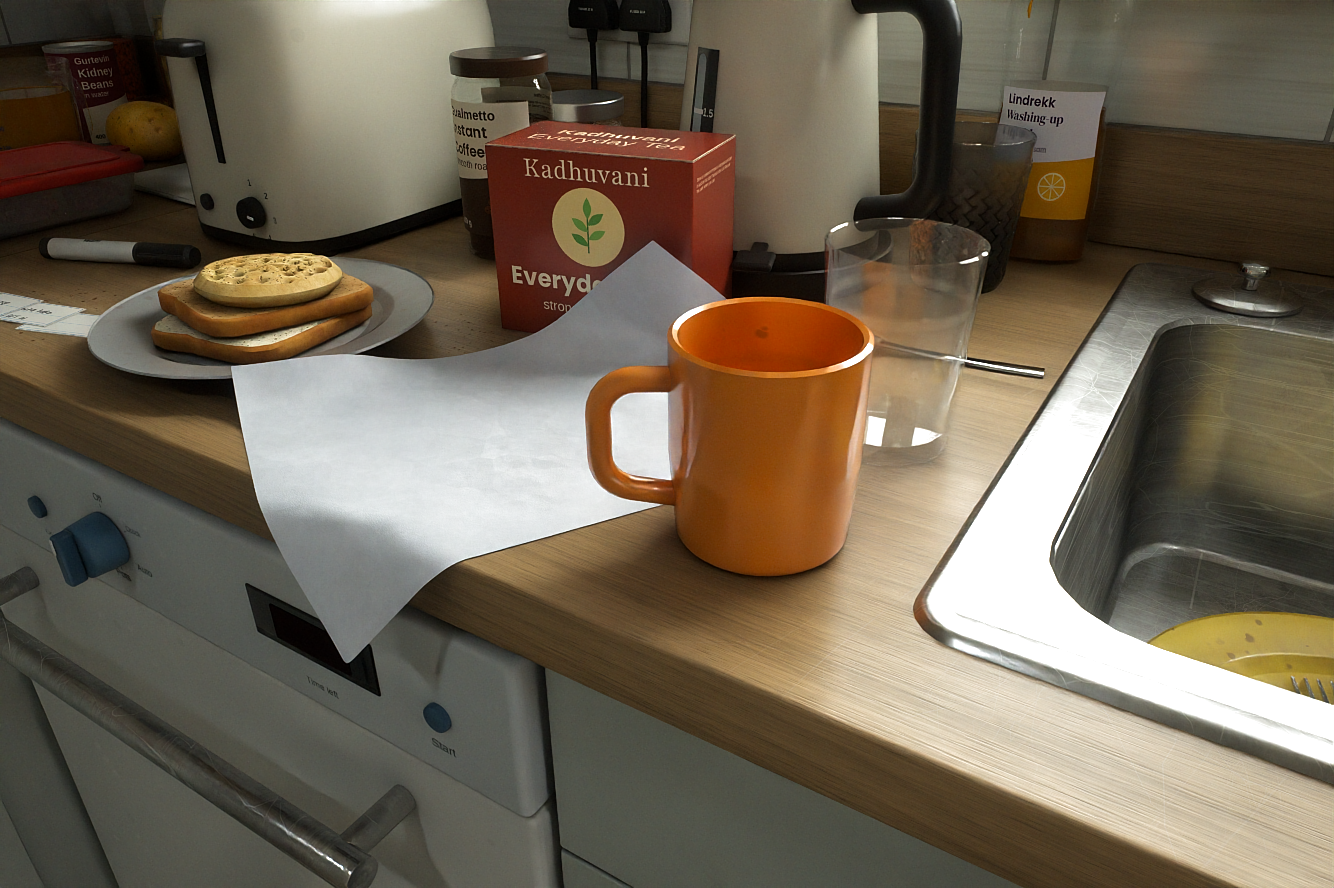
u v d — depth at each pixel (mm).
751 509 381
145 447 528
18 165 865
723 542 395
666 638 370
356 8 735
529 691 453
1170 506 695
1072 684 344
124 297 705
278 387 542
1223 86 713
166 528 570
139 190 969
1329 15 664
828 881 399
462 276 737
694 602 389
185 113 763
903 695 342
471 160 731
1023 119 707
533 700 458
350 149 758
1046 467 474
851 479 392
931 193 635
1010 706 337
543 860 508
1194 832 291
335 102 737
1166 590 666
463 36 829
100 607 693
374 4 748
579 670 398
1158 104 740
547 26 1006
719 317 419
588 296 606
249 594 544
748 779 400
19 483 668
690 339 411
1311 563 665
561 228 592
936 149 621
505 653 442
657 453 494
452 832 542
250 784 551
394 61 773
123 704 607
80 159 883
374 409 541
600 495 460
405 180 811
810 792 383
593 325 611
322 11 713
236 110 727
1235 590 665
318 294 600
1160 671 348
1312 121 693
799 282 670
